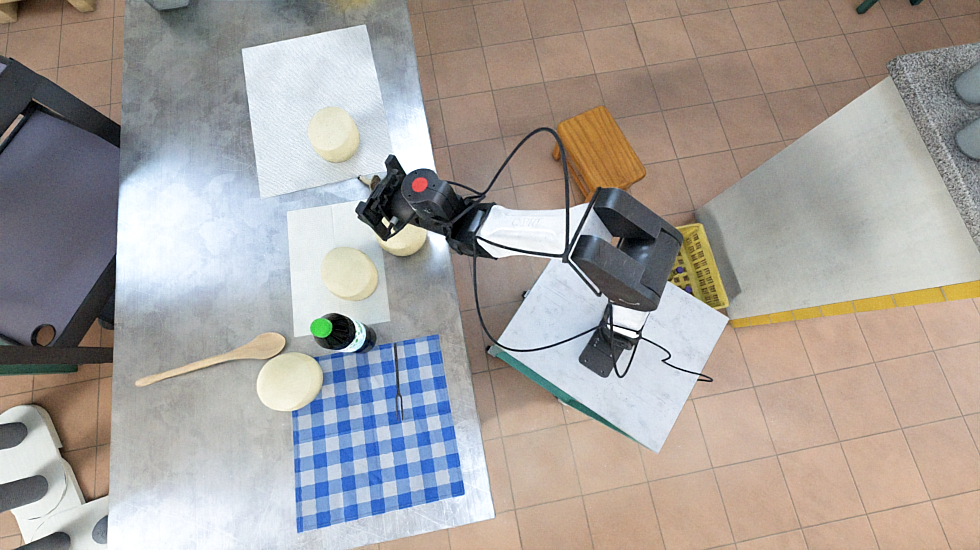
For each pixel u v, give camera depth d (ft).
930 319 5.432
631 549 4.770
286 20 2.991
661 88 6.293
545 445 5.043
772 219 4.363
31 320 3.206
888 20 6.613
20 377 5.228
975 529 4.827
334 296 2.490
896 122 3.008
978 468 4.989
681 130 6.116
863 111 3.227
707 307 2.493
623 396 2.365
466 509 2.210
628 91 6.279
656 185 5.897
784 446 5.046
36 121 3.643
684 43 6.496
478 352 5.316
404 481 2.239
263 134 2.750
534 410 5.143
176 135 2.759
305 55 2.905
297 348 2.416
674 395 2.367
